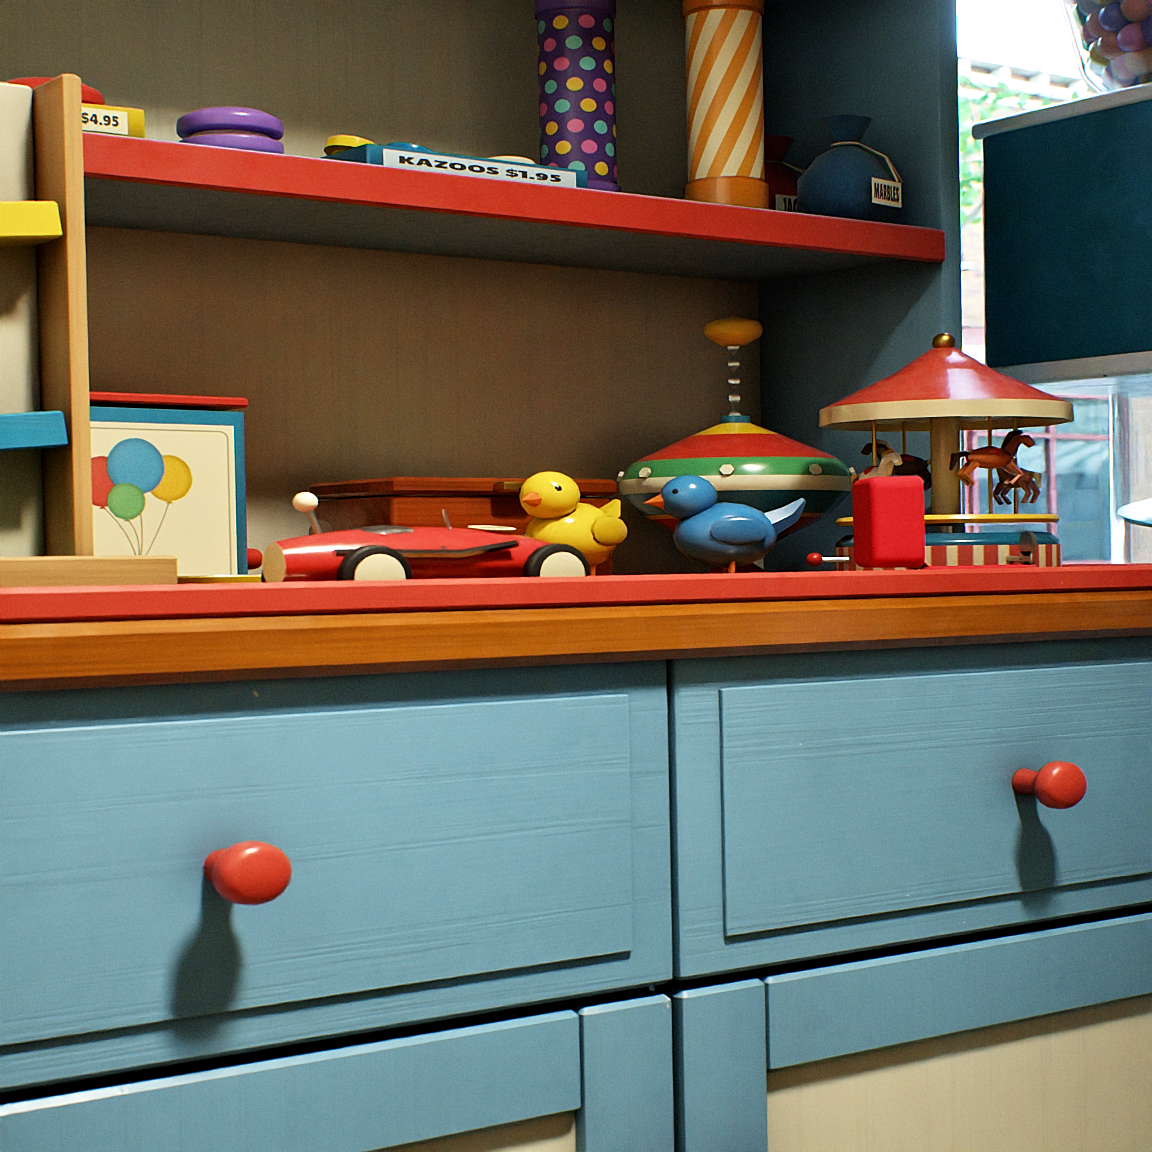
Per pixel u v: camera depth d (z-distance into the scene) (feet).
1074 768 3.380
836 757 3.212
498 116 4.539
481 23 4.512
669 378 4.821
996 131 5.033
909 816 3.304
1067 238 4.878
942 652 3.356
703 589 3.037
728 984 3.112
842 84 4.731
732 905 3.093
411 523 3.897
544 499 3.530
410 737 2.767
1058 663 3.516
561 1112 2.928
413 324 4.419
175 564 2.908
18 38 3.912
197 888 2.590
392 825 2.752
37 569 2.791
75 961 2.498
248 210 3.843
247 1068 2.647
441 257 4.458
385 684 2.754
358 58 4.336
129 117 3.447
